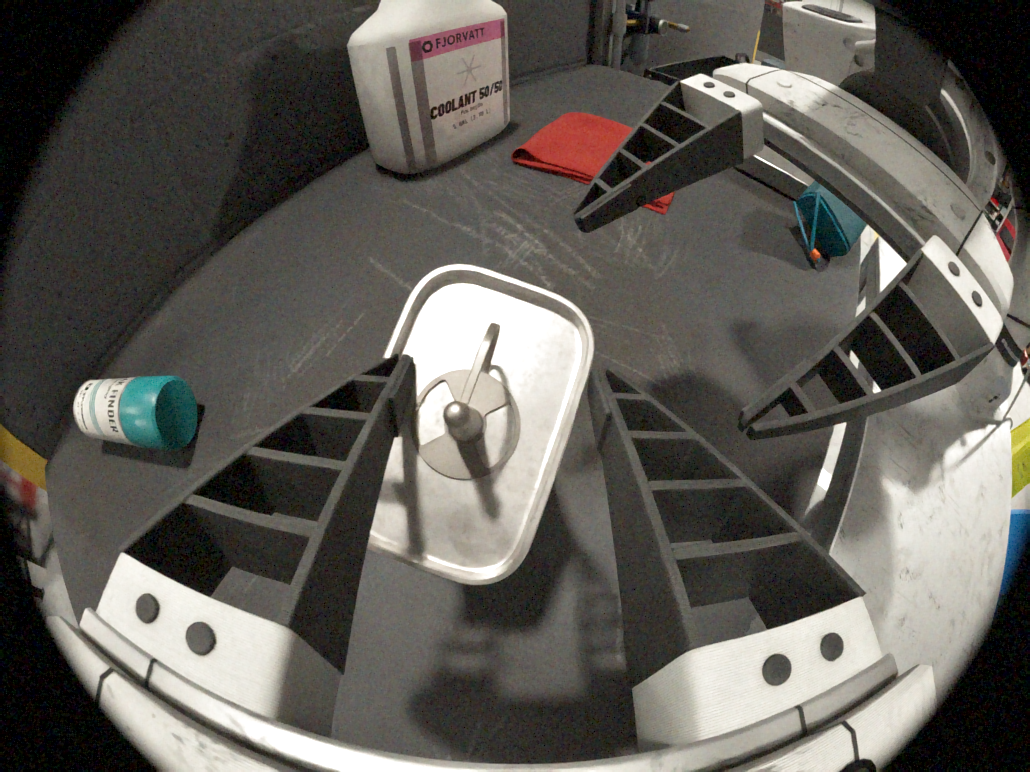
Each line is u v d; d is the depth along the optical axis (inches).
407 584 7.74
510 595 7.65
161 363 10.93
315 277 12.61
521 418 3.81
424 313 3.89
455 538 3.57
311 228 14.18
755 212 14.63
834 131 3.08
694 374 10.38
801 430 2.85
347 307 11.80
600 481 8.95
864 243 71.19
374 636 7.06
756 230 13.91
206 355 11.03
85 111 4.68
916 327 2.36
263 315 11.82
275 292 12.36
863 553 9.36
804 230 14.26
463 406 2.45
